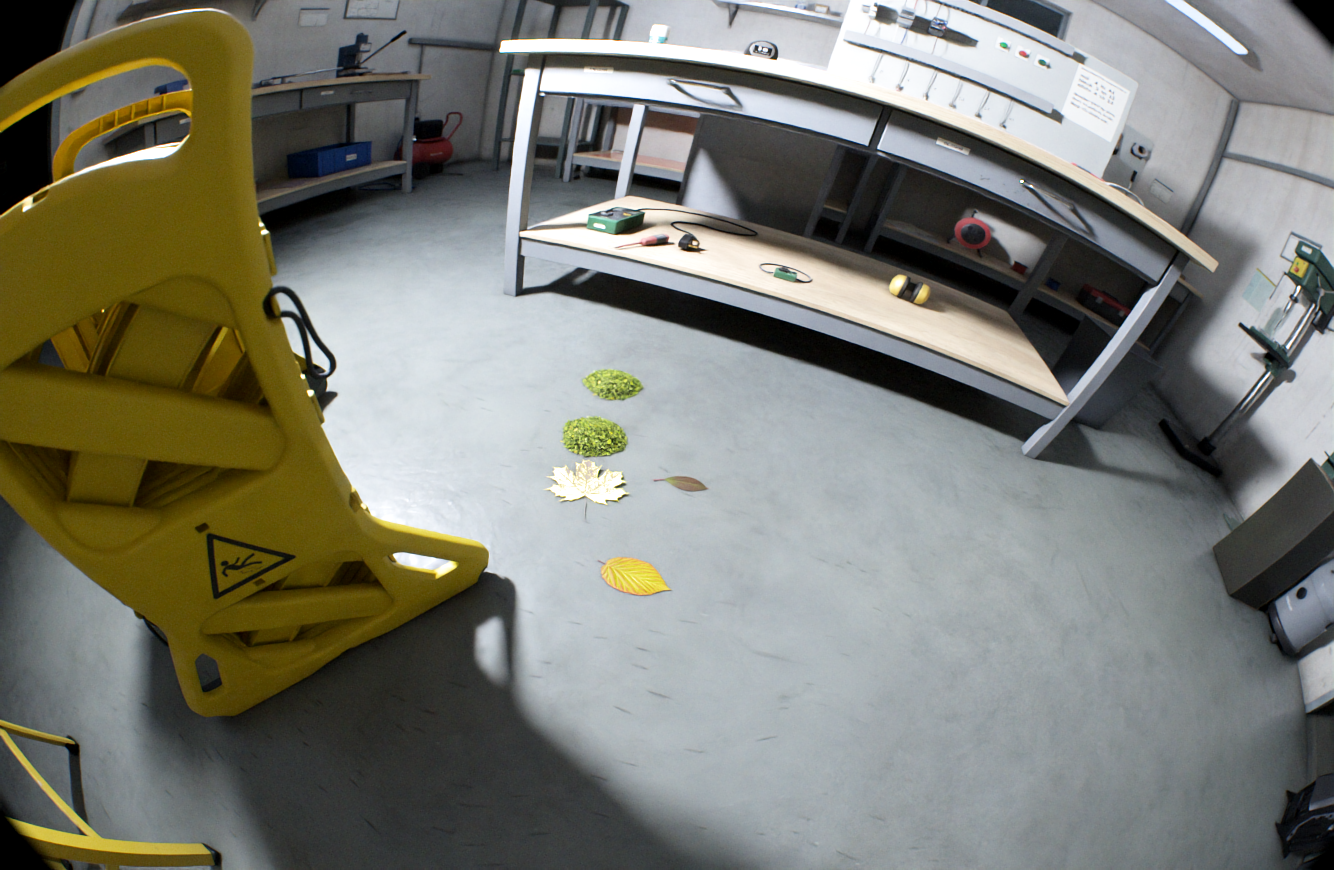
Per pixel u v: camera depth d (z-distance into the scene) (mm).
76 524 163
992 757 547
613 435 962
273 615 390
